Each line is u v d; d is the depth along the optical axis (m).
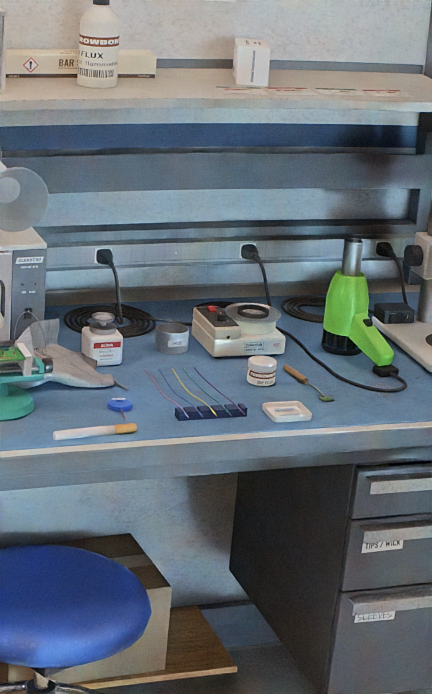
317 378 2.835
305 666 3.043
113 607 2.708
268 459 2.681
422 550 2.854
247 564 3.286
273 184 3.120
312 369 2.872
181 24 2.973
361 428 2.659
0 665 3.291
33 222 3.105
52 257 3.056
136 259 3.105
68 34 2.926
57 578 2.796
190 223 3.168
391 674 2.981
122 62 2.881
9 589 2.754
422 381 2.855
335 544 2.851
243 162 3.079
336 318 2.911
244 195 3.196
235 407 2.660
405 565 2.861
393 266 3.371
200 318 2.917
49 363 2.631
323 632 2.944
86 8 2.908
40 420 2.614
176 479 3.494
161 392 2.736
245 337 2.883
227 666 3.387
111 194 3.119
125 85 2.837
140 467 2.622
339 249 3.212
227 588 3.678
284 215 3.242
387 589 2.878
